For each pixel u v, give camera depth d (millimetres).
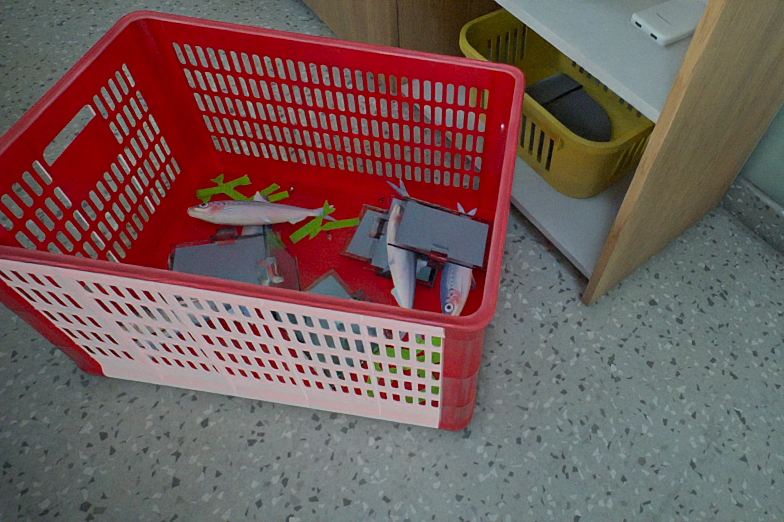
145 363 779
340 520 755
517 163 1085
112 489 756
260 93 929
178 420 817
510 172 702
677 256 1086
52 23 1361
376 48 838
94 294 638
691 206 1018
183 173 1026
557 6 795
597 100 1219
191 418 820
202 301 618
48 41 1318
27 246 975
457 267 933
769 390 928
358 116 942
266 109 956
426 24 1130
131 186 886
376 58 845
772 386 933
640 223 859
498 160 989
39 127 699
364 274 984
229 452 796
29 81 1229
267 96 1268
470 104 1162
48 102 708
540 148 1093
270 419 829
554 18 774
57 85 729
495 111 904
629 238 875
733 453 858
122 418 812
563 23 769
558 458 831
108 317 684
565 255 978
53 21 1366
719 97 710
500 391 887
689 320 999
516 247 1066
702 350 964
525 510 783
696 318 1003
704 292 1039
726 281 1059
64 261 571
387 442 823
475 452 826
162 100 942
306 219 1047
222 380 812
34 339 874
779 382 939
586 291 976
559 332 962
